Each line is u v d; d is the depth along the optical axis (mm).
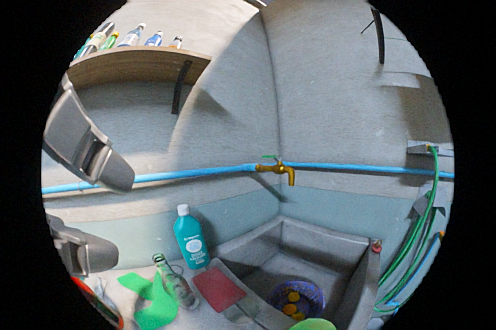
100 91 120
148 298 117
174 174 308
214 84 398
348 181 418
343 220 429
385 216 263
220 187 454
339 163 447
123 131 218
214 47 360
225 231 472
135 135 247
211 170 386
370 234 309
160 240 297
